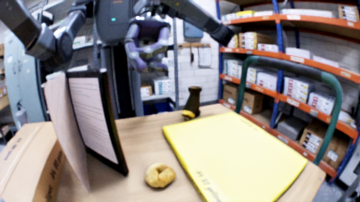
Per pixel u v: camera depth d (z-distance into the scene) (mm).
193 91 417
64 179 171
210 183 184
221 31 576
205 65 2295
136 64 257
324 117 666
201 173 207
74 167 145
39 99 1208
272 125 1385
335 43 618
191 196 178
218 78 2475
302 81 1036
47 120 1312
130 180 210
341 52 554
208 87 2459
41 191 88
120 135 350
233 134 308
